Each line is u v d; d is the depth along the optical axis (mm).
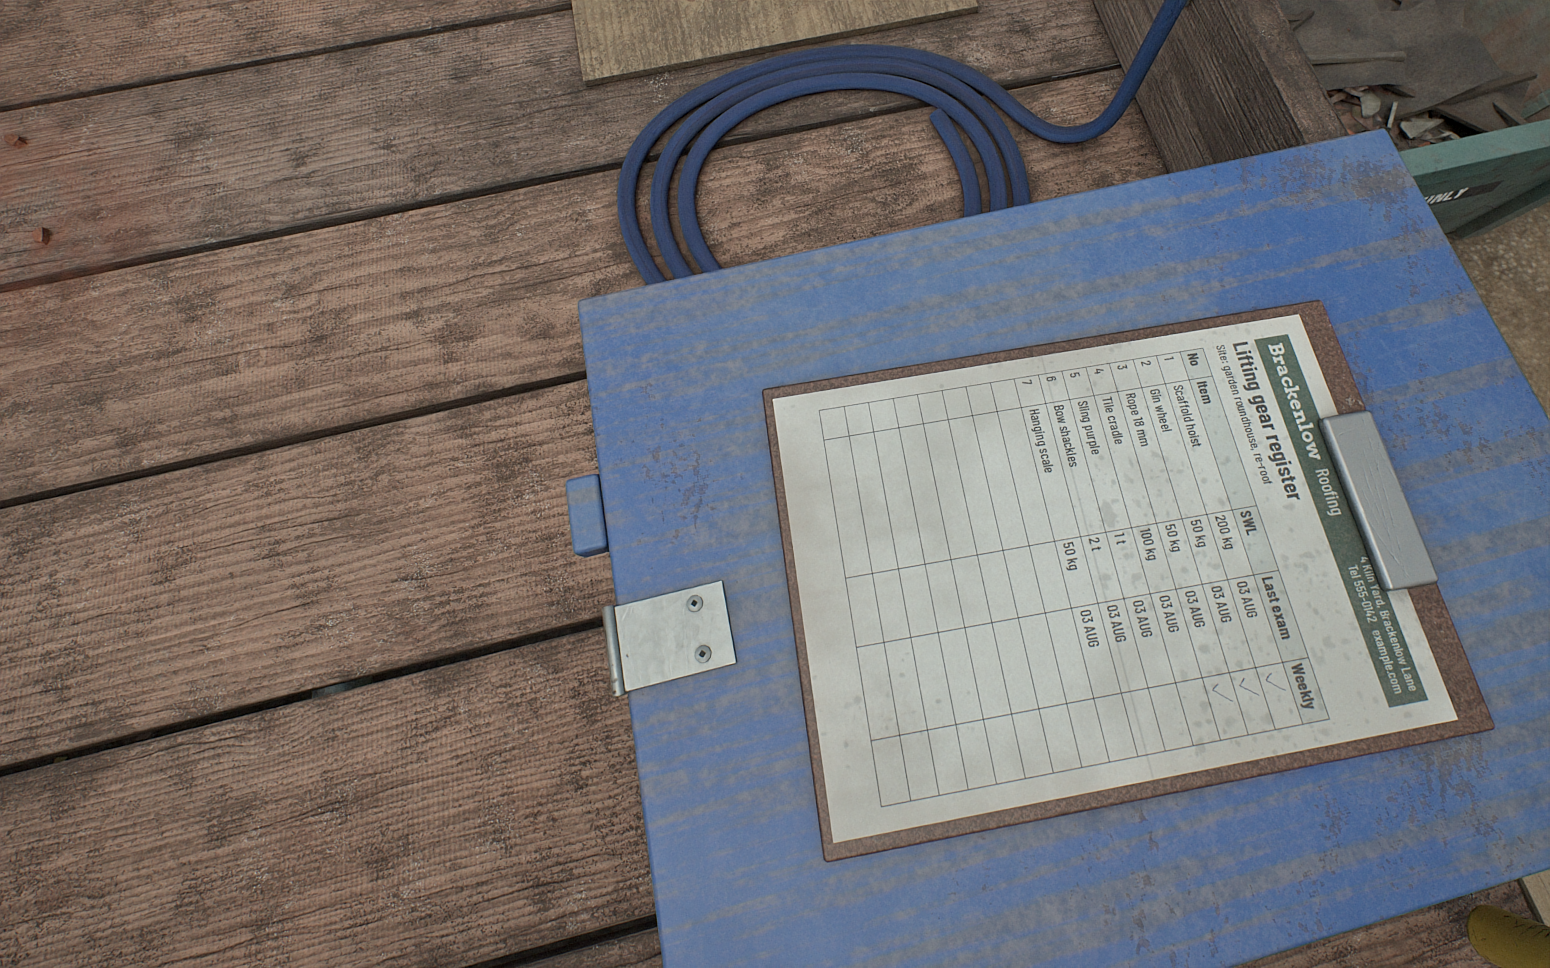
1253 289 502
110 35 1013
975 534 443
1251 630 426
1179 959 379
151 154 952
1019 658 421
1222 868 392
